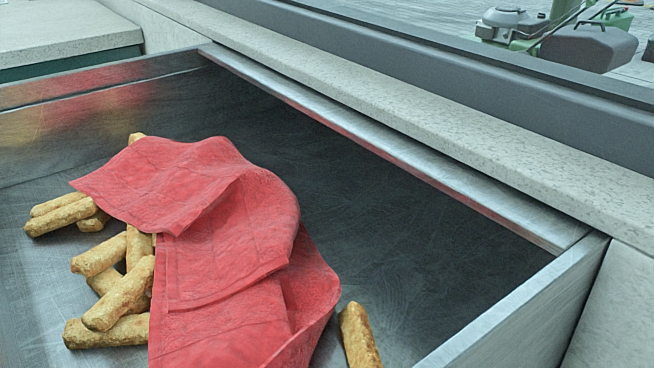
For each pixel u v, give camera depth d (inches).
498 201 13.58
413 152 16.12
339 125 18.08
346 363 14.80
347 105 19.23
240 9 29.17
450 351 9.28
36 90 23.11
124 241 18.69
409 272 18.20
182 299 15.17
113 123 25.72
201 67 27.44
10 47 34.25
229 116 29.98
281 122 29.84
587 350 13.72
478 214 21.28
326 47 23.30
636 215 11.62
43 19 41.40
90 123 24.98
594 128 13.93
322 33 23.18
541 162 13.87
